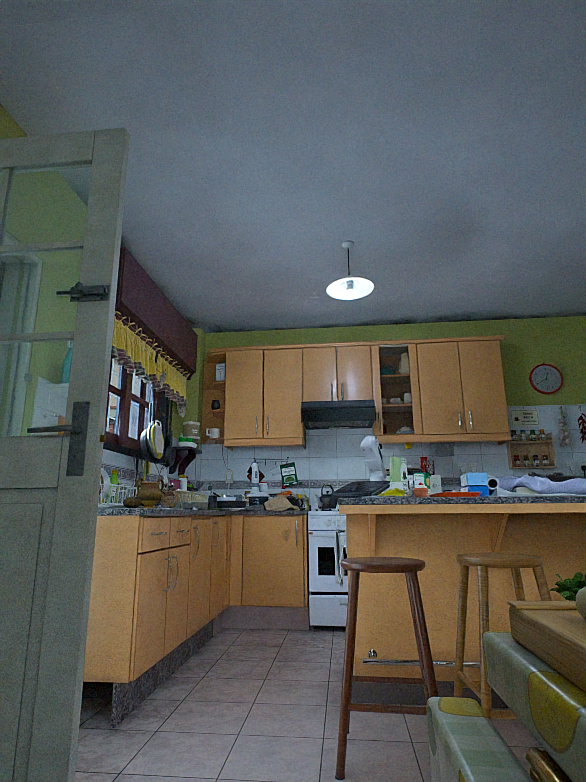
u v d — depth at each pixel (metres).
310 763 1.680
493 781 0.195
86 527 1.250
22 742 1.156
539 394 4.354
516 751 1.757
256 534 3.775
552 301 4.173
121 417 3.284
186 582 2.709
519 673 0.228
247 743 1.830
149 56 1.926
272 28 1.818
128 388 3.356
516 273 3.683
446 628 2.253
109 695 2.328
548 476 2.522
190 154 2.450
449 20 1.793
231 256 3.418
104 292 1.392
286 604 3.616
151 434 3.272
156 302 3.357
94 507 1.275
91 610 2.087
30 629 1.216
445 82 2.050
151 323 3.255
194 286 3.862
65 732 1.140
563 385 4.350
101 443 1.323
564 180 2.658
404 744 1.815
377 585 2.330
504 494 2.123
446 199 2.812
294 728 1.956
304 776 1.597
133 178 2.622
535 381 4.365
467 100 2.140
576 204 2.865
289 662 2.833
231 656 2.960
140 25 1.804
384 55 1.928
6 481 1.304
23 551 1.261
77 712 1.164
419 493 2.374
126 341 3.006
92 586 2.111
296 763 1.681
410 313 4.405
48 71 1.989
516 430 4.294
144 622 2.132
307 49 1.901
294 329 4.759
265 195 2.768
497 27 1.819
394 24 1.806
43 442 1.319
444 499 2.131
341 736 1.615
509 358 4.460
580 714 0.172
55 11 1.543
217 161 2.500
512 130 2.309
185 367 4.098
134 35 1.842
